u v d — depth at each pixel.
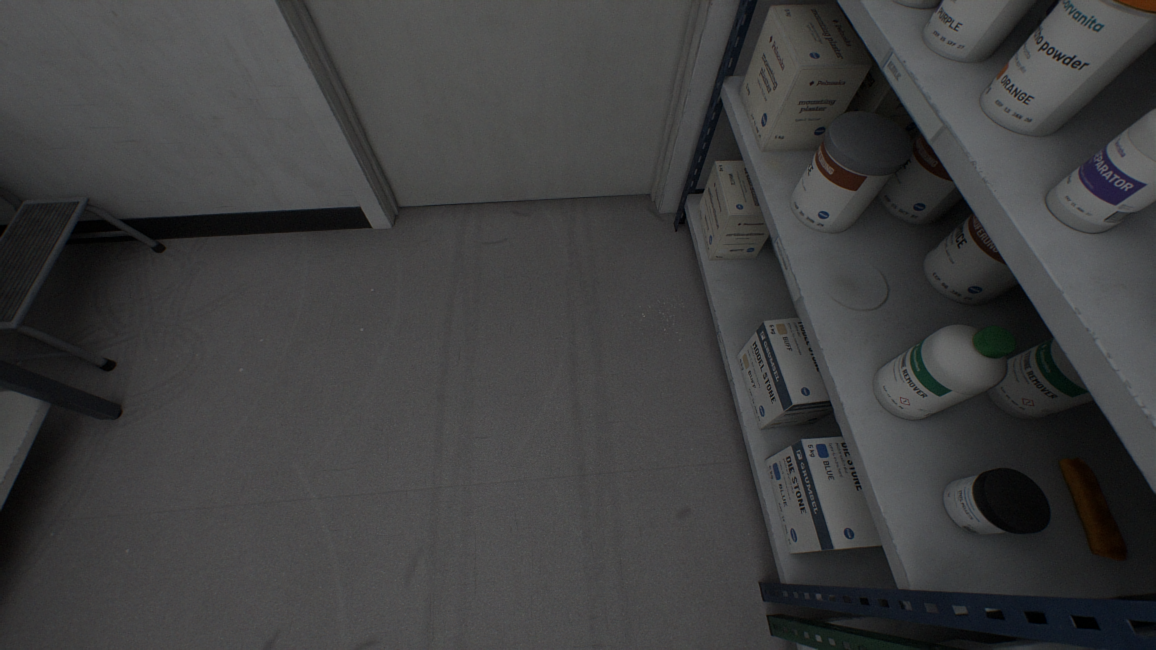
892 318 0.826
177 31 1.016
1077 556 0.646
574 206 1.675
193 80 1.113
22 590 1.078
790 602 0.959
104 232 1.459
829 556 1.009
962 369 0.607
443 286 1.501
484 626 1.061
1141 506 0.680
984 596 0.508
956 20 0.551
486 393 1.329
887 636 0.709
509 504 1.187
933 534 0.656
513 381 1.348
